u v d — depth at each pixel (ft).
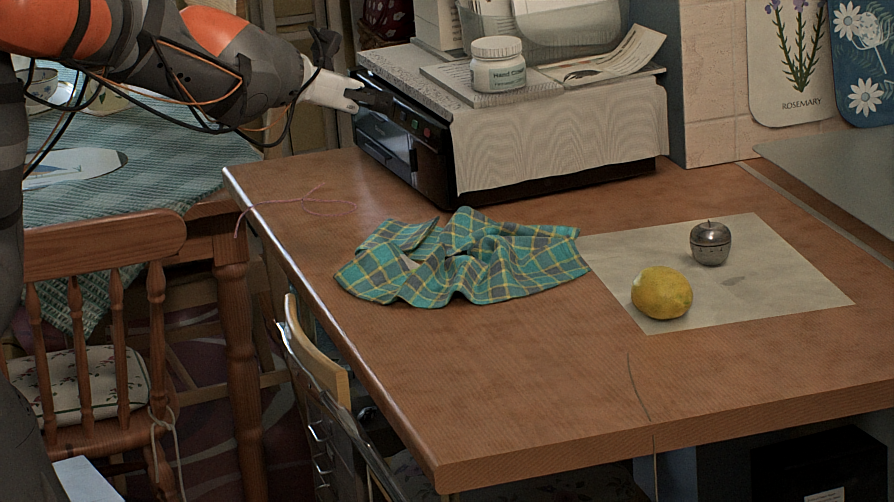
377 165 12.614
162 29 9.463
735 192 11.702
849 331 9.827
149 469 13.323
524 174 11.714
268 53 9.955
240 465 14.784
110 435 13.103
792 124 12.171
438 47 12.571
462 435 9.114
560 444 8.986
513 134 11.619
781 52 12.017
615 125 11.815
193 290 15.436
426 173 11.795
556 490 10.334
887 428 11.542
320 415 12.504
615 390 9.421
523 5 12.135
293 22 21.476
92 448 13.004
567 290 10.557
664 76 12.194
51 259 12.332
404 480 10.620
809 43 12.046
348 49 21.938
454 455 8.941
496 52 11.533
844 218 11.199
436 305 10.467
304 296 10.959
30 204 13.948
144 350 18.225
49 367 13.748
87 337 13.833
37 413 13.200
